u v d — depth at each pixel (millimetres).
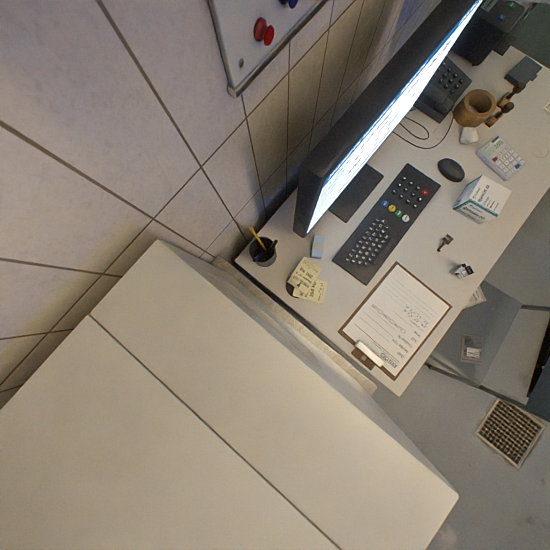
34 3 151
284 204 787
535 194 778
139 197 325
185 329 293
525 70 825
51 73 178
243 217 690
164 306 298
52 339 372
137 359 292
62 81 186
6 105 170
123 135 252
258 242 718
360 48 581
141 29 205
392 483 266
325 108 650
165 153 312
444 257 753
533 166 792
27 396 285
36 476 273
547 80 836
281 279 752
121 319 296
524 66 827
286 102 470
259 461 271
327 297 741
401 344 713
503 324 1000
